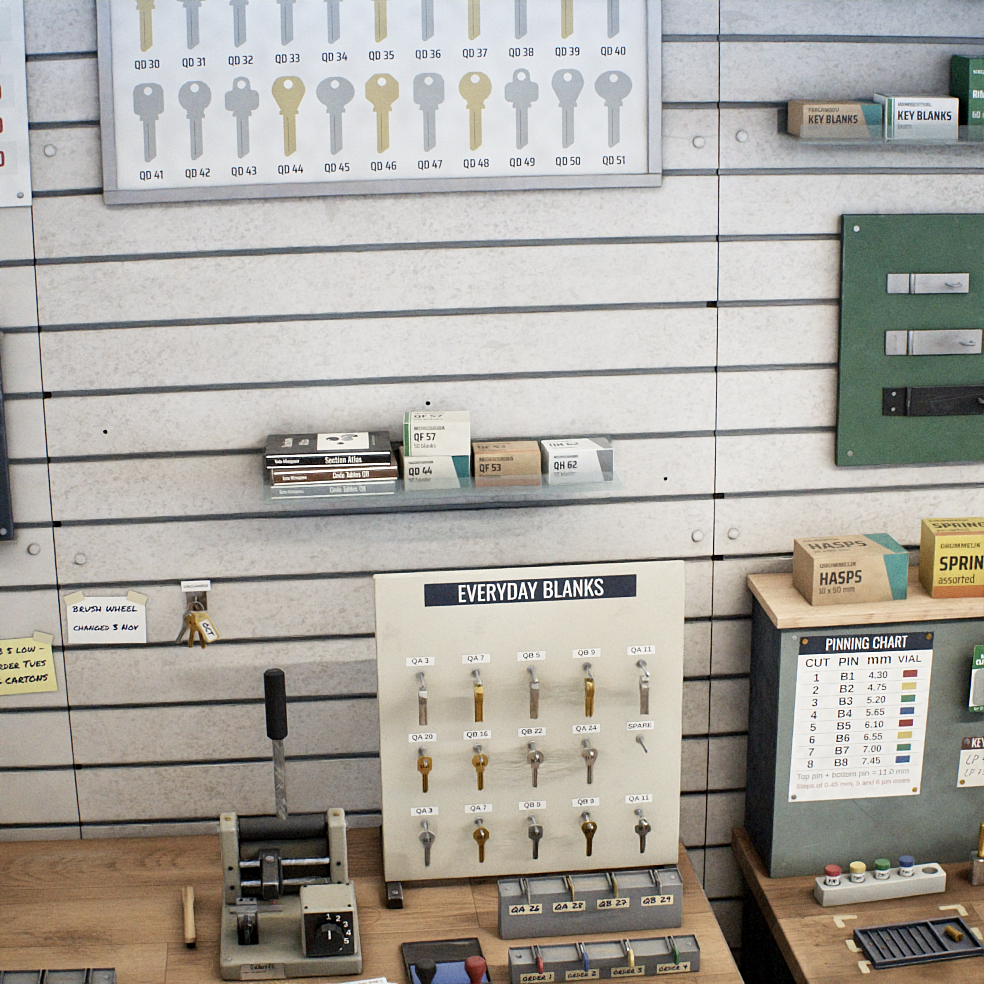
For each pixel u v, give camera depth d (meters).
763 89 2.907
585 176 2.904
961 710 3.019
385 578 2.814
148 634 3.047
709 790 3.235
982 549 2.972
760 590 3.043
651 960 2.706
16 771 3.090
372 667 3.101
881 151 2.952
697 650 3.150
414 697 2.869
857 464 3.071
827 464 3.085
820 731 3.000
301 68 2.820
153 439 2.961
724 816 3.240
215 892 2.960
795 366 3.045
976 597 2.994
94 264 2.877
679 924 2.842
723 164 2.933
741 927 3.305
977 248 2.992
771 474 3.080
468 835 2.941
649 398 3.024
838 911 2.956
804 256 2.986
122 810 3.126
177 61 2.798
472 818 2.934
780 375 3.036
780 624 2.931
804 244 2.981
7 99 2.789
